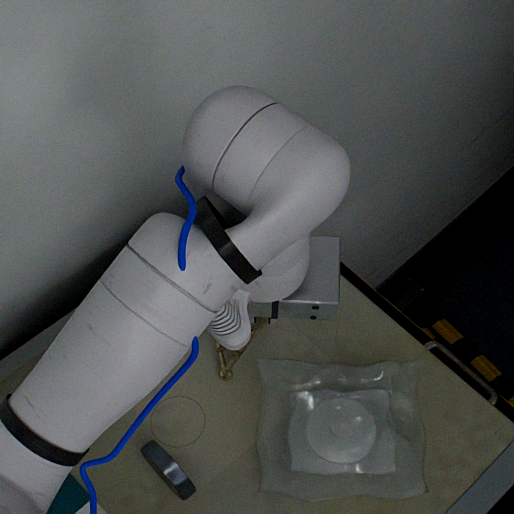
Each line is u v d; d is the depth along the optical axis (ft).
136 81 2.591
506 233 6.926
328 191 1.389
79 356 1.339
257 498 2.277
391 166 4.752
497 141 6.111
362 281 3.739
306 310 2.040
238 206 1.443
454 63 4.494
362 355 2.615
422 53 4.092
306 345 2.640
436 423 2.447
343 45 3.443
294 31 3.096
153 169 2.972
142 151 2.852
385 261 5.854
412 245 6.119
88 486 1.442
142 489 2.286
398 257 6.039
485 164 6.252
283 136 1.391
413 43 3.940
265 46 3.014
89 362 1.331
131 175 2.892
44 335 2.644
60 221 2.742
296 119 1.442
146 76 2.613
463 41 4.395
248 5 2.778
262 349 2.627
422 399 2.505
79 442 1.446
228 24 2.763
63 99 2.386
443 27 4.085
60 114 2.416
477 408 2.480
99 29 2.317
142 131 2.780
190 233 1.370
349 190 4.500
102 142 2.653
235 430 2.428
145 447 2.217
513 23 4.809
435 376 2.561
